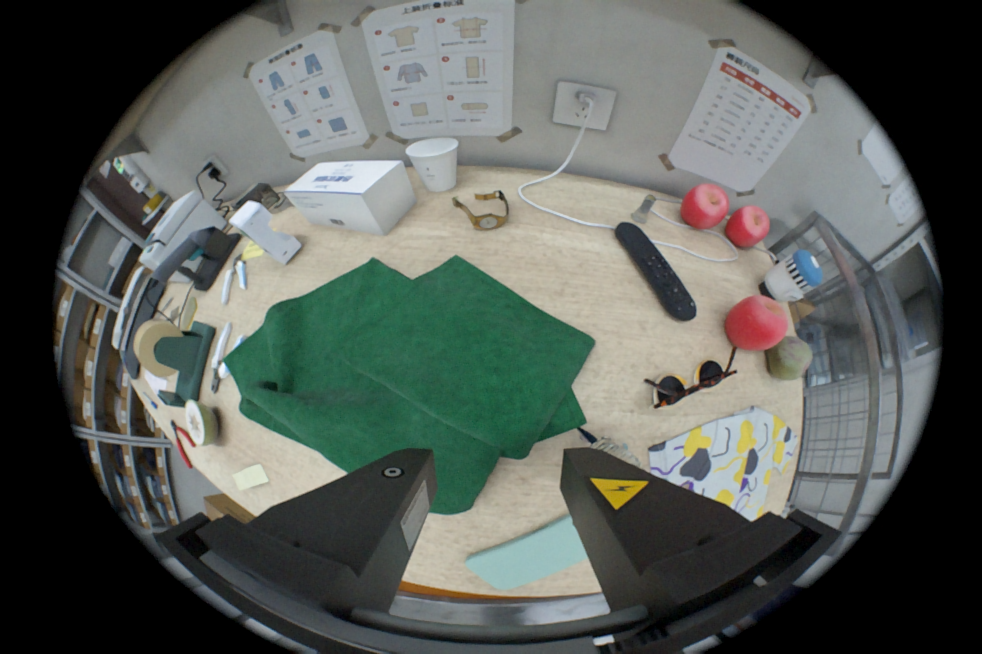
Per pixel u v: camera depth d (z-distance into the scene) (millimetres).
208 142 215
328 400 208
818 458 534
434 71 209
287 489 182
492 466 190
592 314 275
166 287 319
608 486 58
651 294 285
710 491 174
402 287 275
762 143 184
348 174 265
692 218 307
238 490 165
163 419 183
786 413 205
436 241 318
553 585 139
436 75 217
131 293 209
